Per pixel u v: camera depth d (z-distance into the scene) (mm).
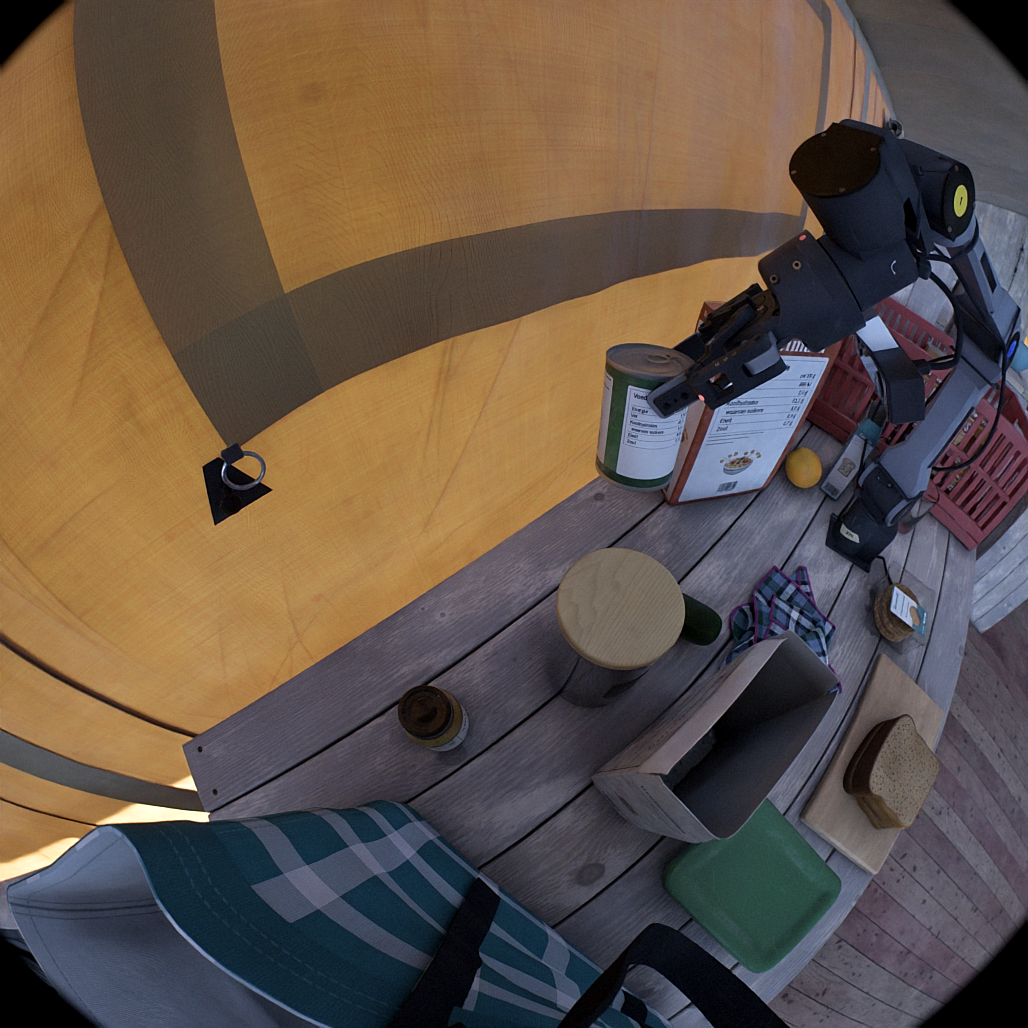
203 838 79
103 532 218
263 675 455
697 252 476
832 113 447
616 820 315
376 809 233
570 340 453
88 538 209
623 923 238
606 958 212
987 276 128
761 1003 51
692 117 299
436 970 75
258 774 337
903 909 380
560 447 583
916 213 109
